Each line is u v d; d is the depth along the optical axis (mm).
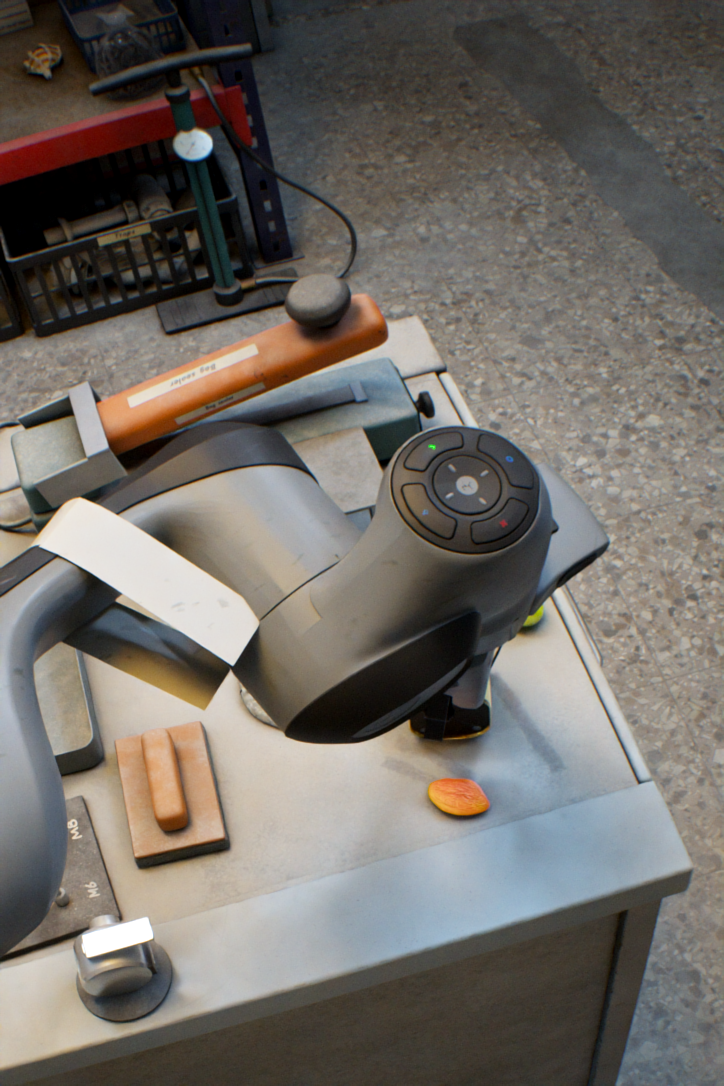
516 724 1099
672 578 2075
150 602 693
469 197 2539
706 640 2018
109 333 2511
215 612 705
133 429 1155
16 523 1258
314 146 2685
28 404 2461
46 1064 1049
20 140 2185
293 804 1102
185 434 733
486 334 2360
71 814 1122
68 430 1188
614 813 1045
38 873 614
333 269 2496
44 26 2369
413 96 2724
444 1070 1380
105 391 2442
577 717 1093
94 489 1178
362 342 1119
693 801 1910
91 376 2466
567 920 1039
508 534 666
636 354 2289
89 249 2375
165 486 715
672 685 1995
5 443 1318
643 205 2463
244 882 1079
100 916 1028
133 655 745
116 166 2547
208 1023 1049
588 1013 1339
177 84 2040
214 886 1082
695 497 2135
